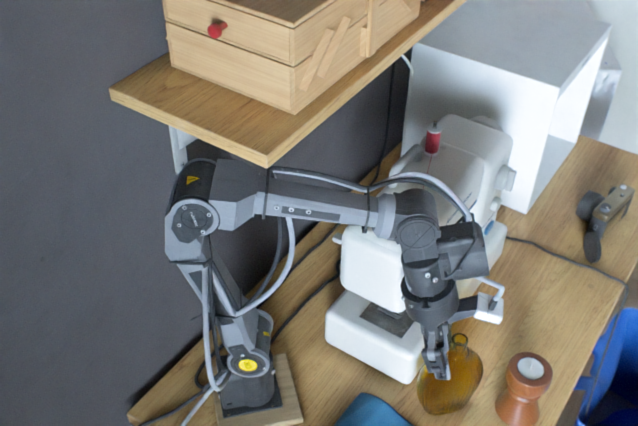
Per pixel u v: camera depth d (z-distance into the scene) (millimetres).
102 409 1139
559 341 1276
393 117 1668
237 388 1118
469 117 1468
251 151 793
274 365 1215
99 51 849
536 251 1441
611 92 2040
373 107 1554
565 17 1524
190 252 928
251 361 1057
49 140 838
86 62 839
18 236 855
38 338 952
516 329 1295
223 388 1111
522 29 1484
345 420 1127
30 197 847
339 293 1355
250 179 890
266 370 1073
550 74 1355
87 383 1080
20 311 905
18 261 870
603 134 2638
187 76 900
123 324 1099
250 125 824
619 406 2050
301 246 1446
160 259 1114
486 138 1239
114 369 1125
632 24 2365
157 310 1161
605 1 2377
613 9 2376
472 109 1454
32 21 756
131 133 949
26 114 796
